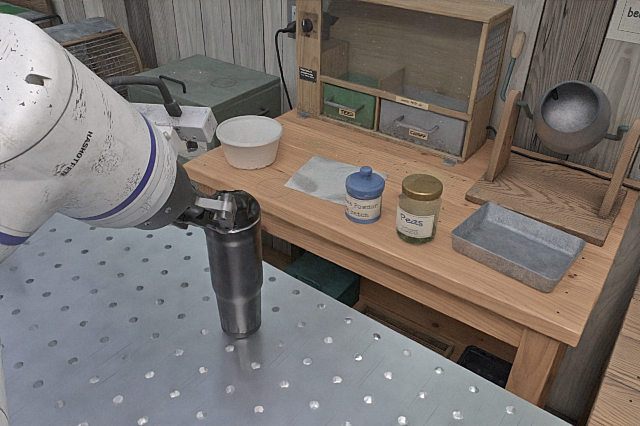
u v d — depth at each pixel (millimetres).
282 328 804
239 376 729
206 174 1223
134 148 385
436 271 952
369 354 765
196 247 963
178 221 533
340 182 1201
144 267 915
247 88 1559
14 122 292
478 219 1061
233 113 1524
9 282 877
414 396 708
